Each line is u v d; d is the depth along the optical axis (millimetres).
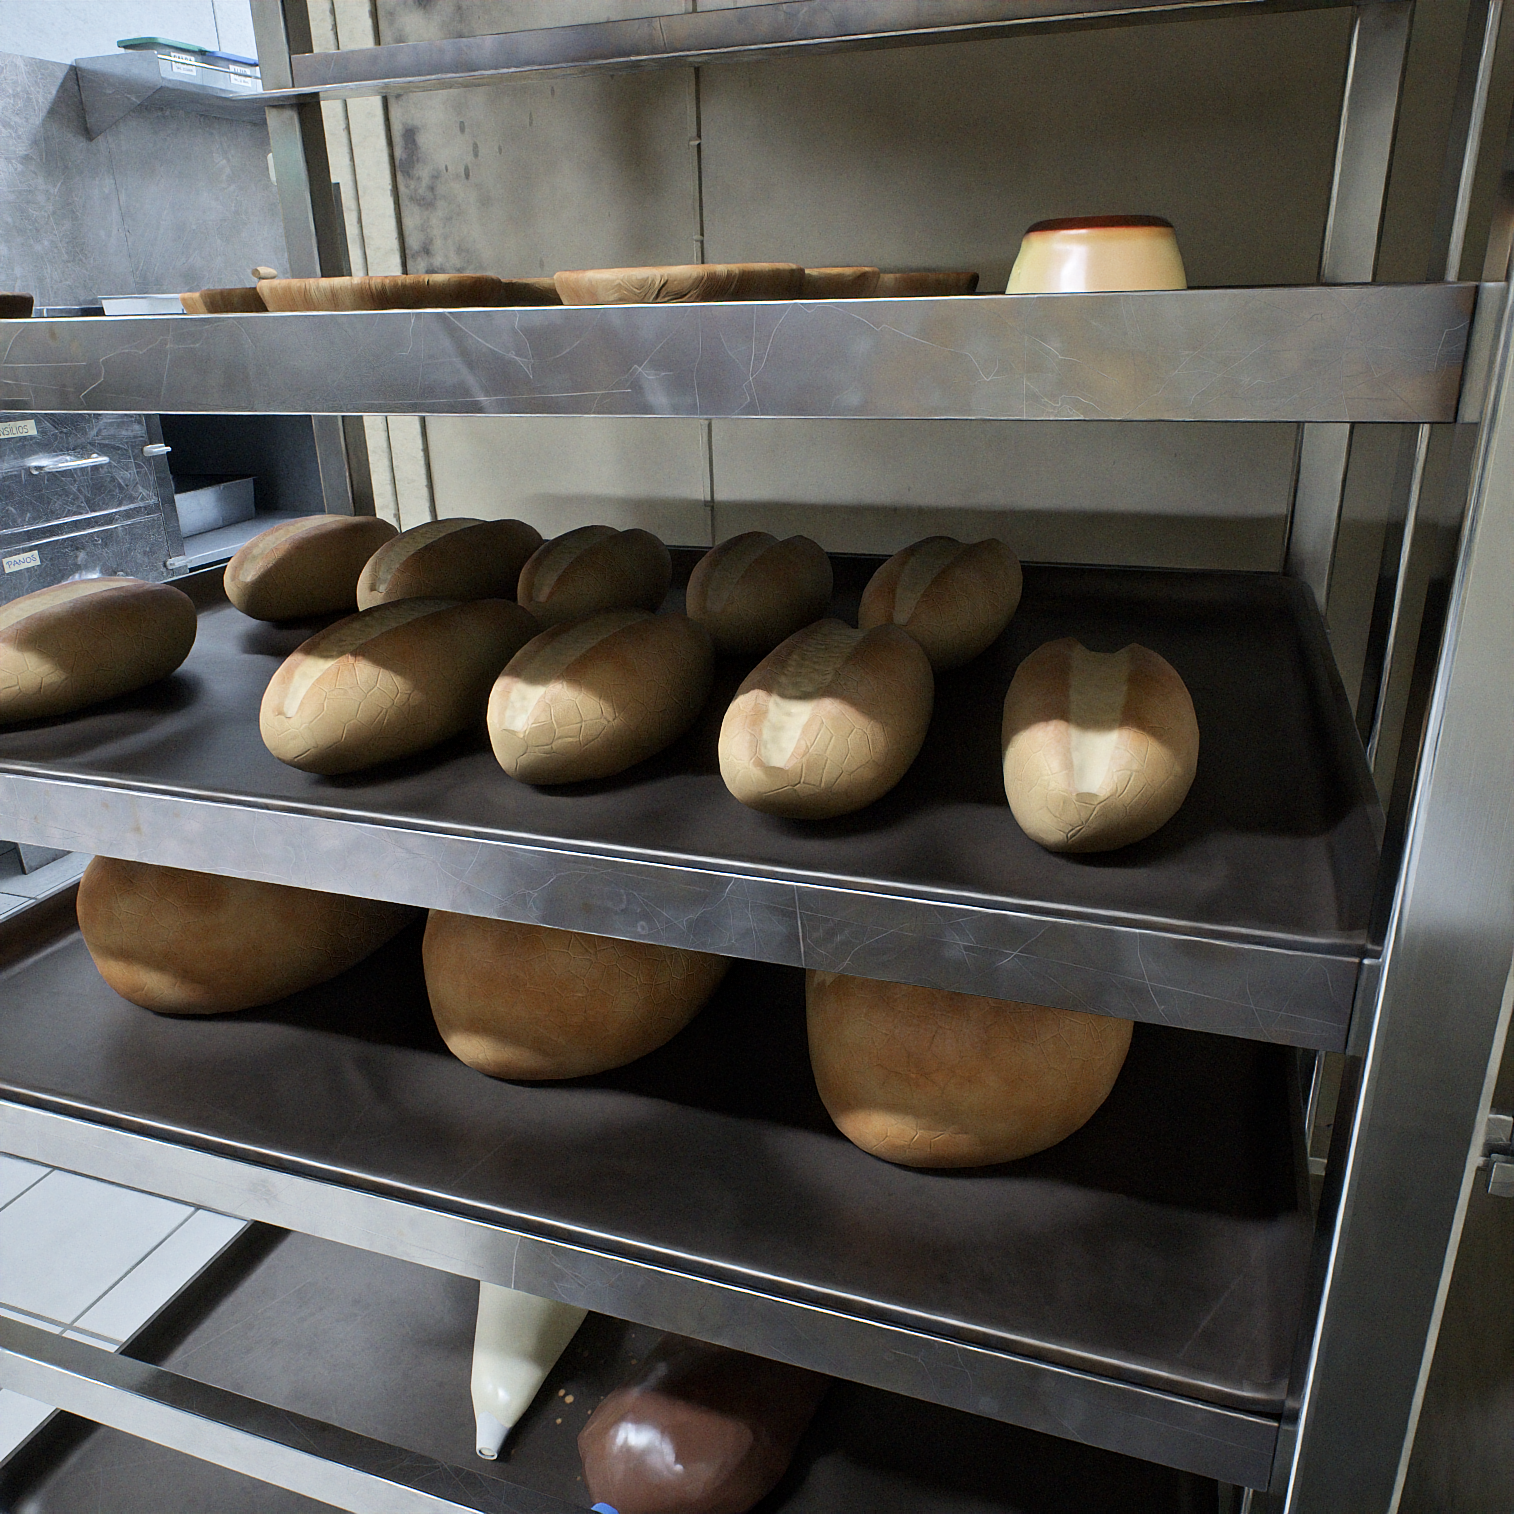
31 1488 644
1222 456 772
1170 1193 433
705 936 328
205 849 380
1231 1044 517
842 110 776
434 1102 493
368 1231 418
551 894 340
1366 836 334
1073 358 247
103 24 2872
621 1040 479
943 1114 412
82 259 2879
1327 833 371
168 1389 536
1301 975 276
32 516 2125
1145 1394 331
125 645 530
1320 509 617
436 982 475
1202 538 793
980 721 489
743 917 321
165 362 322
